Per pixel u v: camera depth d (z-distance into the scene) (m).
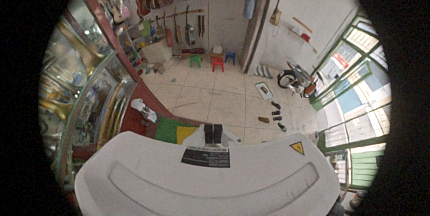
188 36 1.428
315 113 1.433
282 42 1.248
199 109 1.456
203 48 1.913
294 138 0.050
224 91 1.627
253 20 0.832
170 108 1.429
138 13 0.515
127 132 0.052
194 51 1.855
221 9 0.988
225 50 1.981
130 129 0.347
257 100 1.564
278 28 0.961
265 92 1.615
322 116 1.364
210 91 1.619
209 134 0.090
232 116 1.415
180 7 0.909
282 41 1.225
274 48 1.502
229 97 1.573
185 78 1.757
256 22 0.825
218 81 1.731
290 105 1.539
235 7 0.891
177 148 0.052
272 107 1.504
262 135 1.264
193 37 1.441
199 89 1.634
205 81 1.723
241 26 1.291
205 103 1.508
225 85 1.691
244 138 1.252
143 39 1.524
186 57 2.121
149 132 0.474
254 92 1.645
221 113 1.435
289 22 0.708
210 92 1.609
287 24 0.778
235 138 0.076
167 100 1.514
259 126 1.337
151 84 1.696
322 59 0.804
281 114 1.436
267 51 1.663
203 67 1.916
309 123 1.297
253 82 1.764
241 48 1.828
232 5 0.860
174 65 1.971
